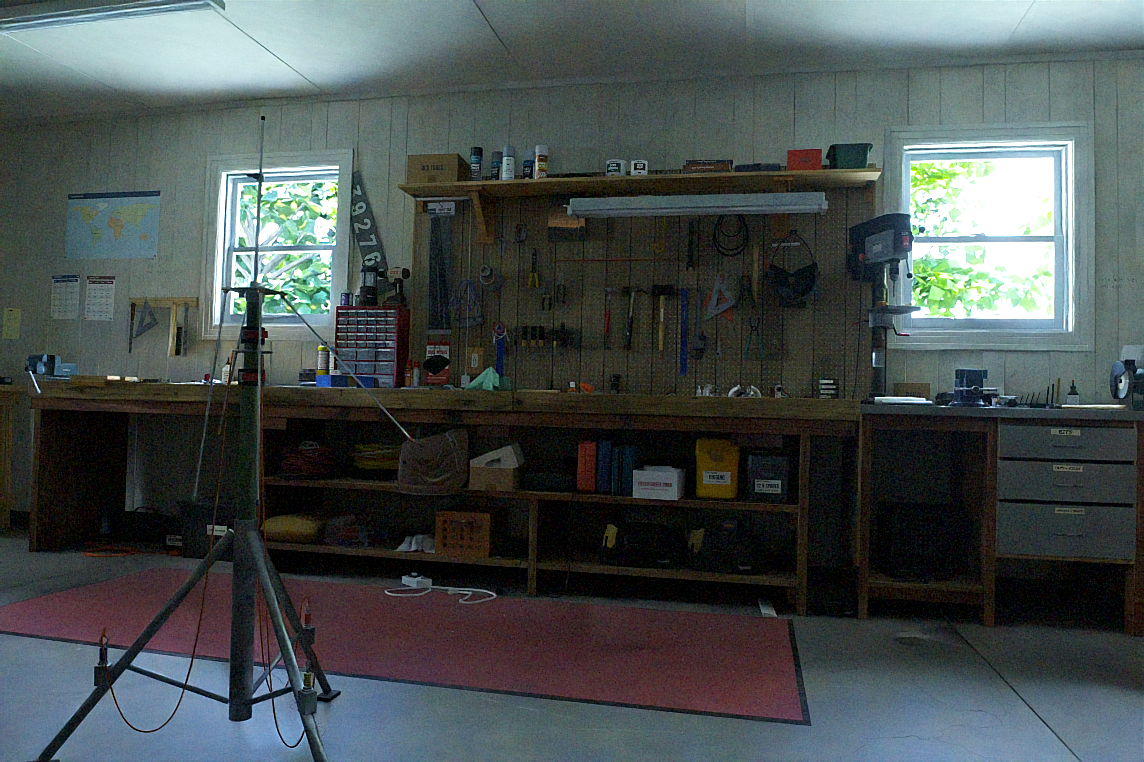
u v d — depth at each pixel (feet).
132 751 6.334
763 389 13.809
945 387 13.259
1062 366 12.883
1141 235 12.693
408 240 15.405
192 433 16.277
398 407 12.766
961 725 7.396
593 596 12.355
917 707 7.855
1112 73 12.862
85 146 17.112
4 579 12.072
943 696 8.183
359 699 7.696
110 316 16.803
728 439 12.212
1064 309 13.073
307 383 13.989
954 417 11.177
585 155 14.717
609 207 13.359
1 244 17.509
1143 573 10.588
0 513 16.863
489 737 6.899
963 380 11.223
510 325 14.908
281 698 7.643
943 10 11.824
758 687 8.312
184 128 16.583
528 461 14.743
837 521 13.552
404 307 15.183
